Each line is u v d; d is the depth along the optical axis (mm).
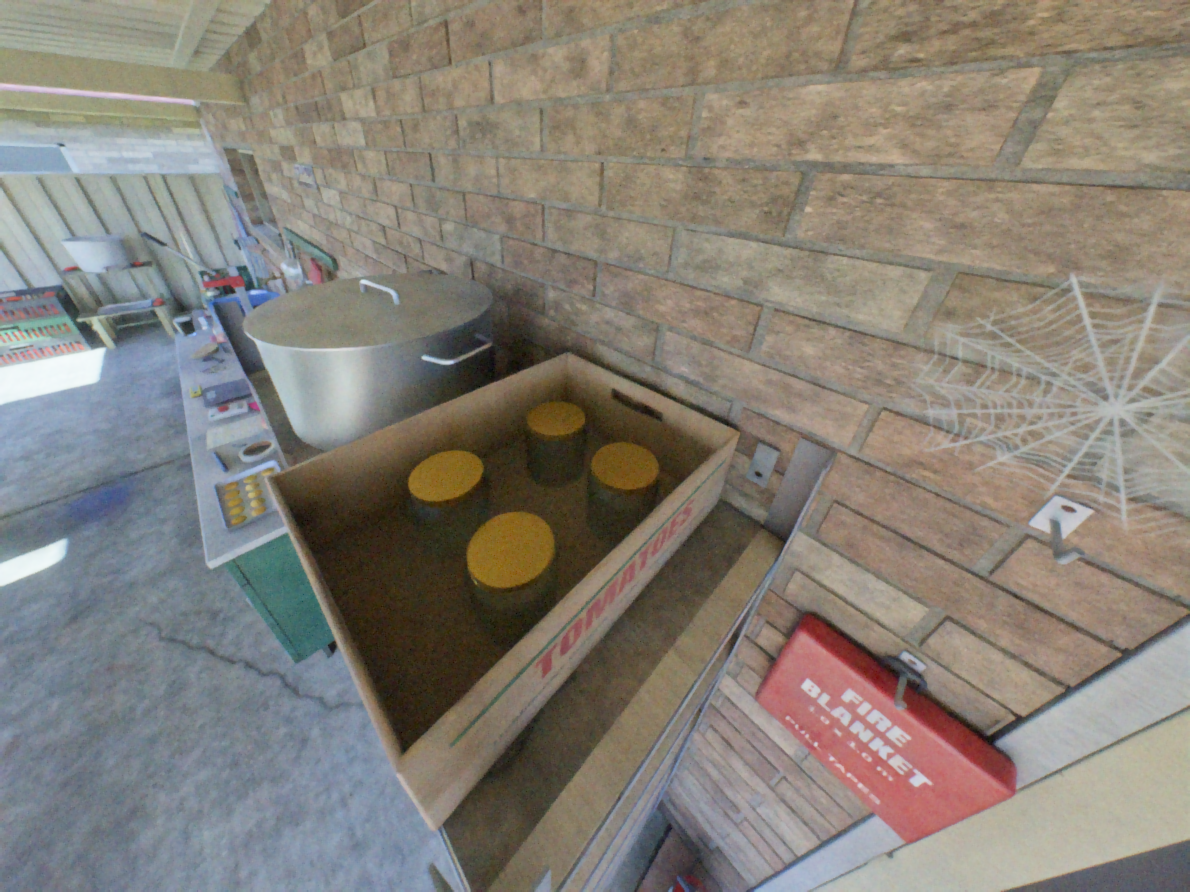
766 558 463
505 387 568
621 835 613
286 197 1987
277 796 1096
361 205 1222
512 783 292
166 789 1101
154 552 1732
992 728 388
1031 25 238
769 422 456
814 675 480
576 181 545
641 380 584
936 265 310
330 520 446
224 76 1832
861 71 302
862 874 595
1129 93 222
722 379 482
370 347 504
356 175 1164
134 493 2016
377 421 566
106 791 1094
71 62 1544
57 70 1530
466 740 248
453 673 347
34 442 2328
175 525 1857
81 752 1162
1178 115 214
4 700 1263
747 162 384
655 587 428
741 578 440
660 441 564
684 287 477
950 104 274
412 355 541
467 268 860
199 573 1654
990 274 290
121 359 3233
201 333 2165
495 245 748
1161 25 209
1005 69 253
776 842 733
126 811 1063
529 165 603
